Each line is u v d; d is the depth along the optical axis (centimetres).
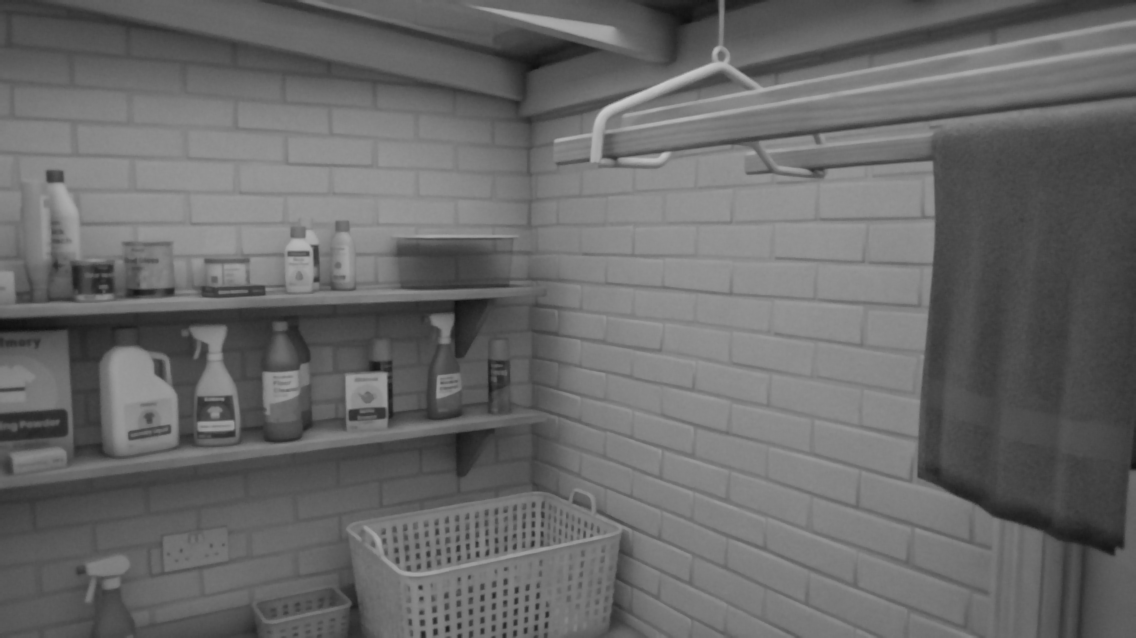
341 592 216.6
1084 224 93.5
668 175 199.9
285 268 200.7
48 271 175.0
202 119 203.3
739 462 185.2
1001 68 66.5
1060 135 95.4
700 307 193.1
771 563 178.5
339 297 200.1
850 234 158.4
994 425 103.5
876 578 157.1
